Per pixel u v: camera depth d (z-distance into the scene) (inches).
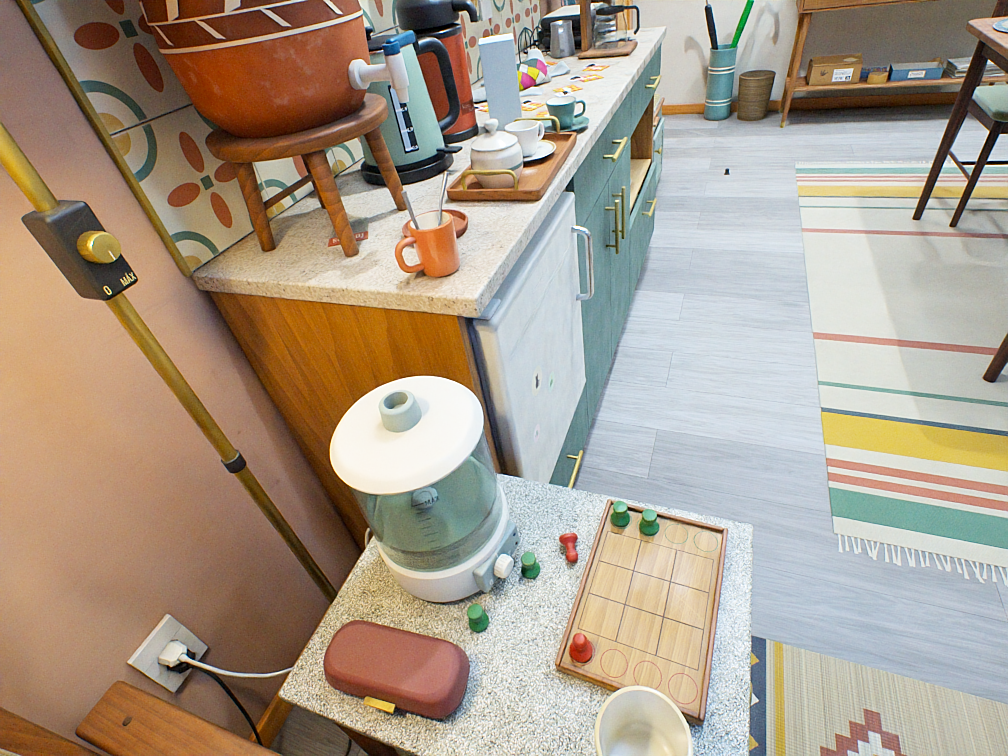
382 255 29.84
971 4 119.83
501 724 21.58
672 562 25.33
